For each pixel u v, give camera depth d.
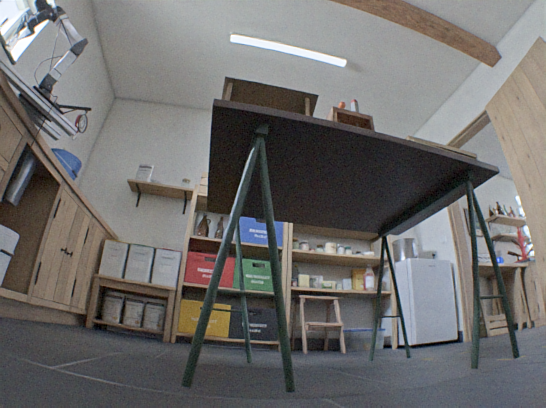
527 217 1.852
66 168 1.775
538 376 0.454
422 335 2.259
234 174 1.152
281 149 0.988
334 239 3.161
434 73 2.768
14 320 1.029
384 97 3.183
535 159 1.787
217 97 3.357
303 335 2.245
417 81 2.904
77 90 2.372
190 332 2.117
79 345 0.890
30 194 1.411
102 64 2.761
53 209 1.419
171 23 2.446
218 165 1.098
